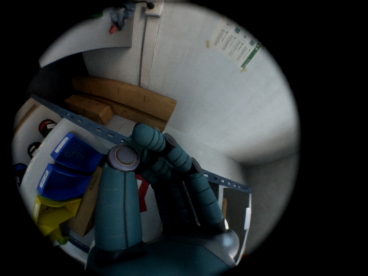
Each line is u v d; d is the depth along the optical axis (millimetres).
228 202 306
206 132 773
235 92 346
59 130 166
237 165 950
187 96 533
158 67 413
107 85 462
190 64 338
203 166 775
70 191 232
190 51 273
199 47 237
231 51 176
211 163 823
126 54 364
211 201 59
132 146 84
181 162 84
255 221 414
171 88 523
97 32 107
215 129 687
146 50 315
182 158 83
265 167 643
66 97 501
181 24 156
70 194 215
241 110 415
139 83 559
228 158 954
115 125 743
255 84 229
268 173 564
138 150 88
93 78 478
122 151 66
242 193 257
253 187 726
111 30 133
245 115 423
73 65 376
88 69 486
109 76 546
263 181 601
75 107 531
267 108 269
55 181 173
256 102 302
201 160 805
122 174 54
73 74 437
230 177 803
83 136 287
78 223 213
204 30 148
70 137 199
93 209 278
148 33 222
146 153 99
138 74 491
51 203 118
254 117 386
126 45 270
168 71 420
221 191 199
